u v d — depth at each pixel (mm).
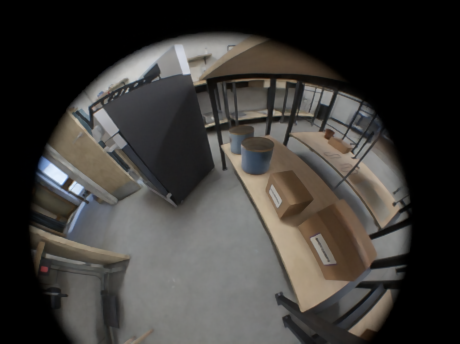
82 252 477
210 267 718
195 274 714
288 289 562
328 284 306
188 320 580
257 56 94
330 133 643
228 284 649
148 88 288
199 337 519
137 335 543
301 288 331
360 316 198
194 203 994
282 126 1496
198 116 633
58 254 369
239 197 928
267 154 484
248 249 724
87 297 564
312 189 504
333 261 265
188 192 1025
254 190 568
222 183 1041
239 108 1664
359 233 232
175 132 588
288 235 431
